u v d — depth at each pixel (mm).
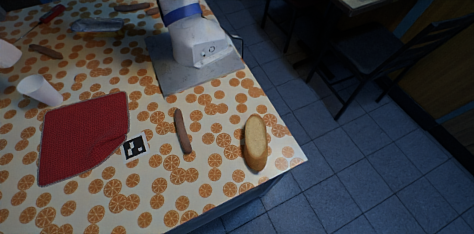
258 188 1059
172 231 960
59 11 834
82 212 482
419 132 1474
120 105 627
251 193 1057
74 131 582
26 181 516
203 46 653
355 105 1584
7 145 563
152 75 691
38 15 843
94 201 495
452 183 1298
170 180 521
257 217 1192
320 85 1677
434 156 1386
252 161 513
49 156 546
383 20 1455
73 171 527
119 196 501
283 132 590
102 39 776
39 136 577
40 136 577
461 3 1063
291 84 1679
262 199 1240
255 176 528
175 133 586
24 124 595
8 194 500
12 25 810
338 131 1472
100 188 509
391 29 1429
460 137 1305
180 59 684
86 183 515
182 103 636
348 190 1271
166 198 499
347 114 1543
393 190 1274
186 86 653
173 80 664
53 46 754
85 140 569
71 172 525
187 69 688
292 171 1326
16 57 531
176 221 475
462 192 1272
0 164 537
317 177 1309
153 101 639
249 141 533
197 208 489
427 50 1071
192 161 546
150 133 585
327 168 1338
